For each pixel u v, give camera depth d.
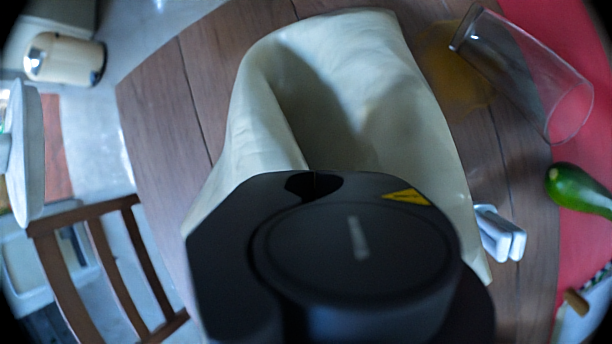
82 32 1.167
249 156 0.184
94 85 1.317
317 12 0.255
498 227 0.159
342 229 0.051
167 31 1.144
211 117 0.299
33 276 0.873
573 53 0.180
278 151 0.171
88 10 1.175
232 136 0.204
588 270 0.198
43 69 0.838
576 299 0.180
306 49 0.227
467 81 0.227
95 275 1.448
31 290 0.807
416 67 0.168
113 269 0.445
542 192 0.218
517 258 0.144
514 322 0.237
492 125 0.227
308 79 0.238
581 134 0.192
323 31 0.208
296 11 0.260
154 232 0.347
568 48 0.182
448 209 0.128
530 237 0.226
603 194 0.158
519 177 0.224
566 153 0.203
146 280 0.517
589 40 0.164
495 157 0.230
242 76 0.206
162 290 0.551
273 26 0.268
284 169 0.163
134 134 0.335
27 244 0.913
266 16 0.268
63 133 1.515
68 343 2.611
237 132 0.196
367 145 0.176
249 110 0.189
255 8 0.270
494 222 0.170
